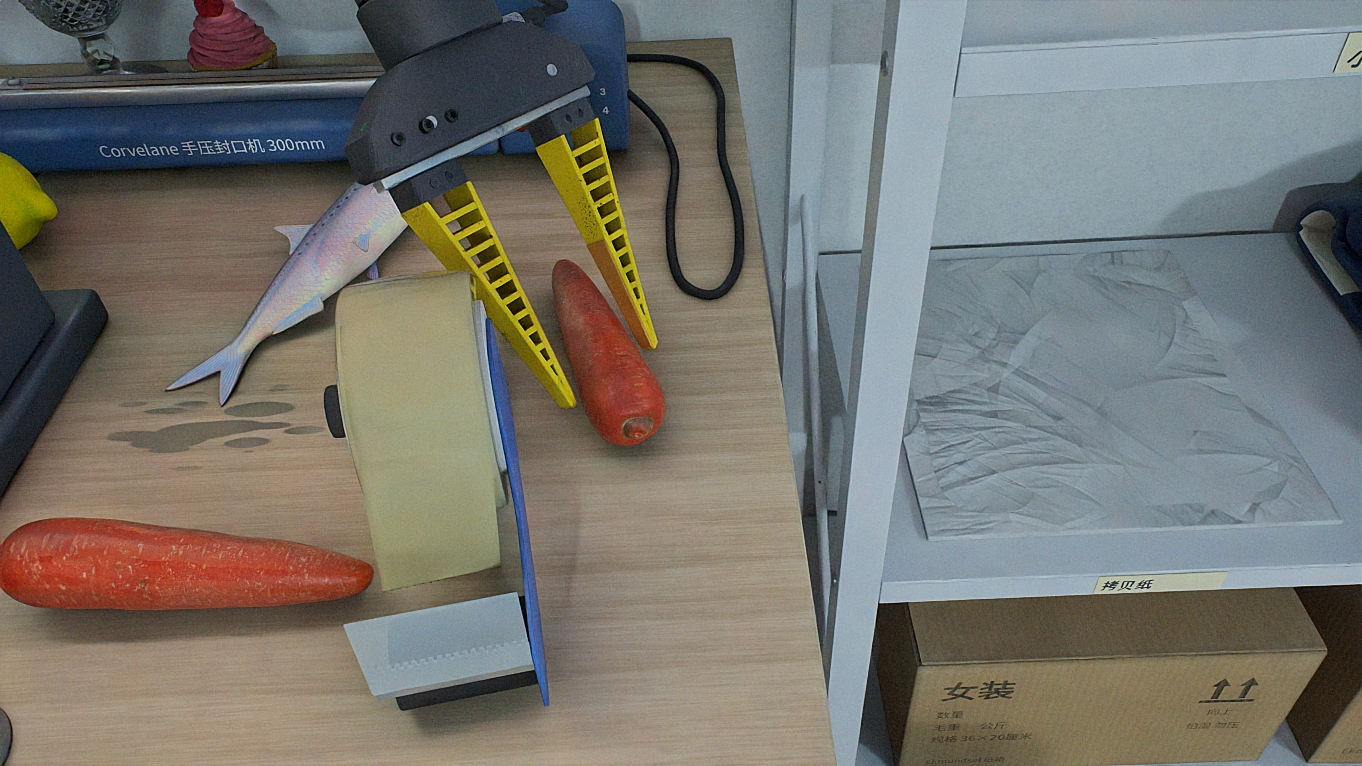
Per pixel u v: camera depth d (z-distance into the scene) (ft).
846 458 2.257
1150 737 3.383
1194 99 3.186
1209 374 2.936
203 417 1.860
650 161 2.453
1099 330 3.089
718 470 1.726
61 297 2.001
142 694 1.456
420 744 1.385
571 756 1.365
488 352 1.352
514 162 2.469
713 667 1.455
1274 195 3.426
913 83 1.623
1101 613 3.170
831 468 4.228
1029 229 3.481
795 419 3.806
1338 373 2.946
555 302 1.957
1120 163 3.325
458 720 1.409
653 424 1.710
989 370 2.977
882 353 1.991
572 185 1.791
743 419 1.812
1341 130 3.276
